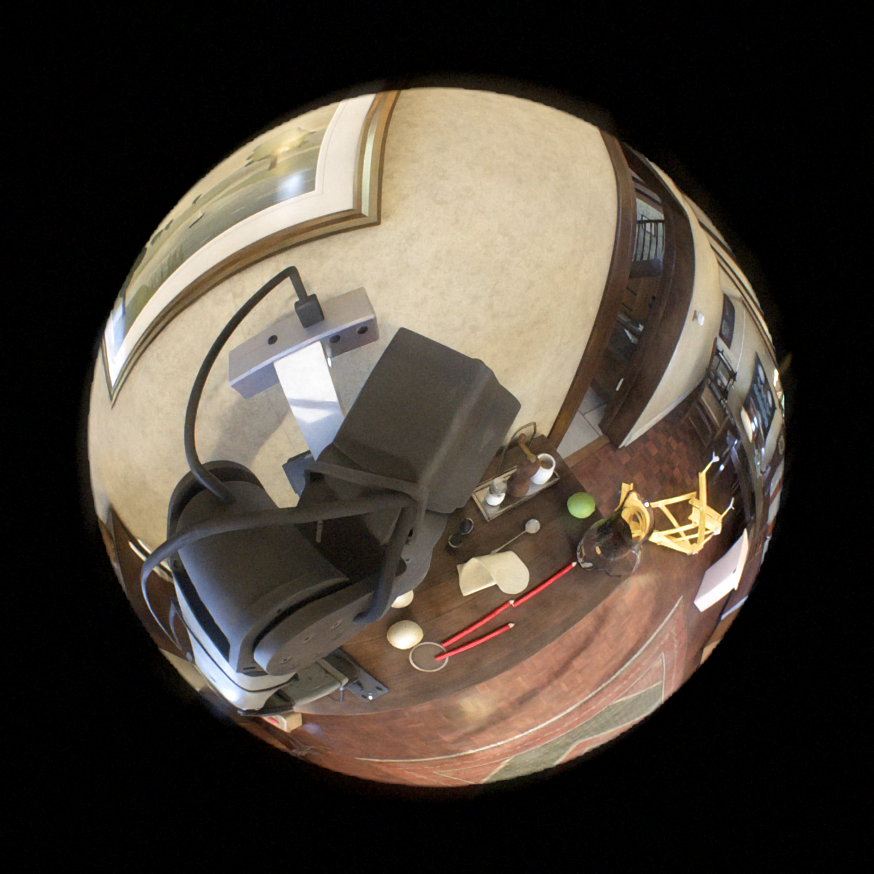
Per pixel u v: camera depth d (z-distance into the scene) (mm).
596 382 1938
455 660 449
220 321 227
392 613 513
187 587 69
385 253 279
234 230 144
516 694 864
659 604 1041
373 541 109
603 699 631
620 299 516
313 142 80
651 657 739
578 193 261
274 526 72
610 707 497
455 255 319
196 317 197
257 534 64
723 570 649
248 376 131
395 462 110
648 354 1243
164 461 280
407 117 87
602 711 503
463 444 118
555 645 1039
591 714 536
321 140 84
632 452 1742
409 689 397
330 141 94
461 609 523
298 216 184
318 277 264
